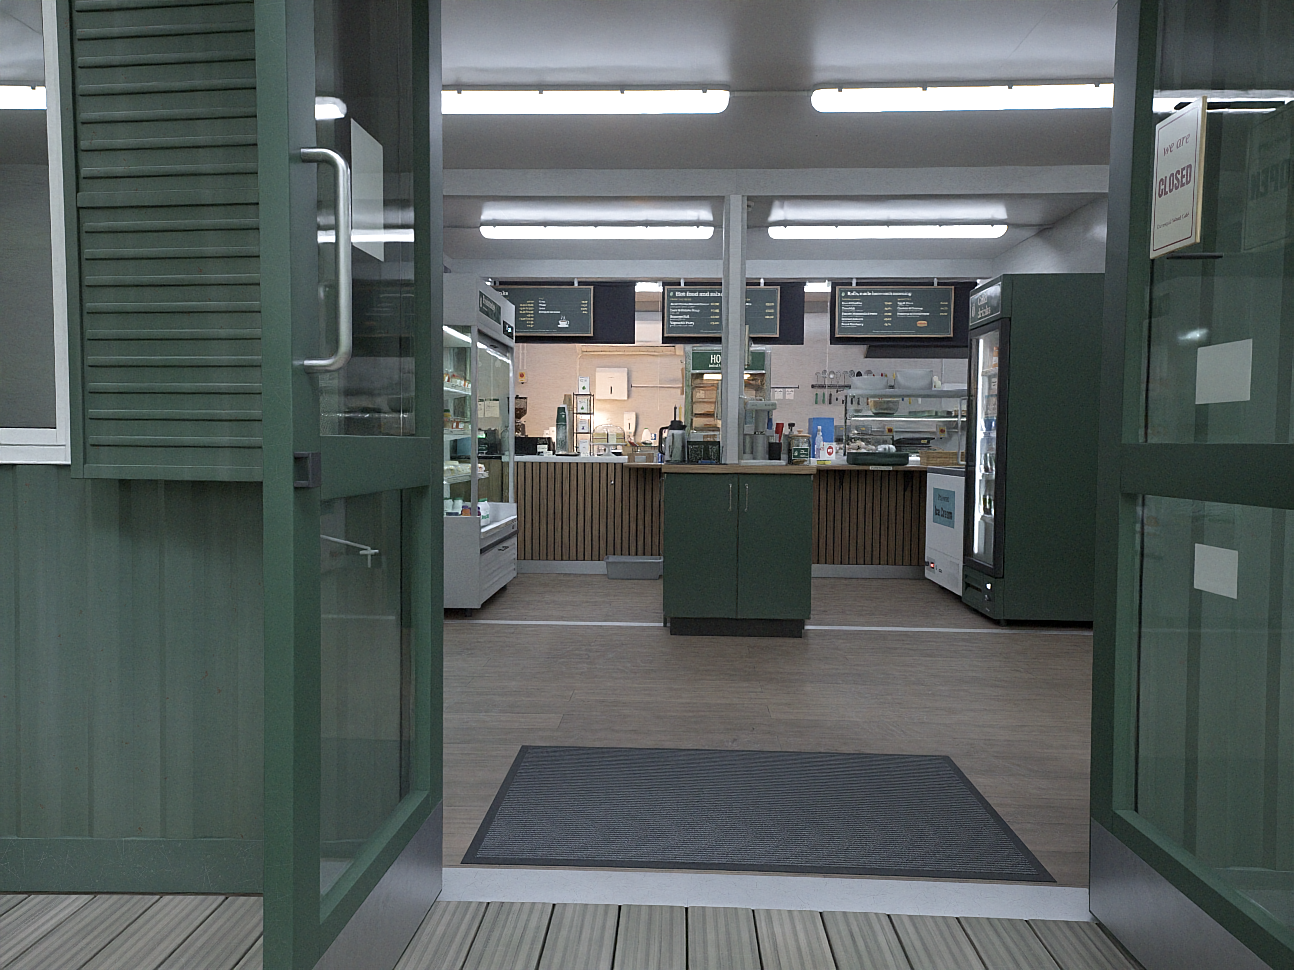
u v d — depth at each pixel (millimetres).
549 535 7278
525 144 4723
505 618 5434
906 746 3208
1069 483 5251
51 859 2160
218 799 2152
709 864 2291
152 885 2153
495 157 4944
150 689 2147
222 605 2132
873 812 2619
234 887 2147
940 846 2411
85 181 1996
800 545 4909
